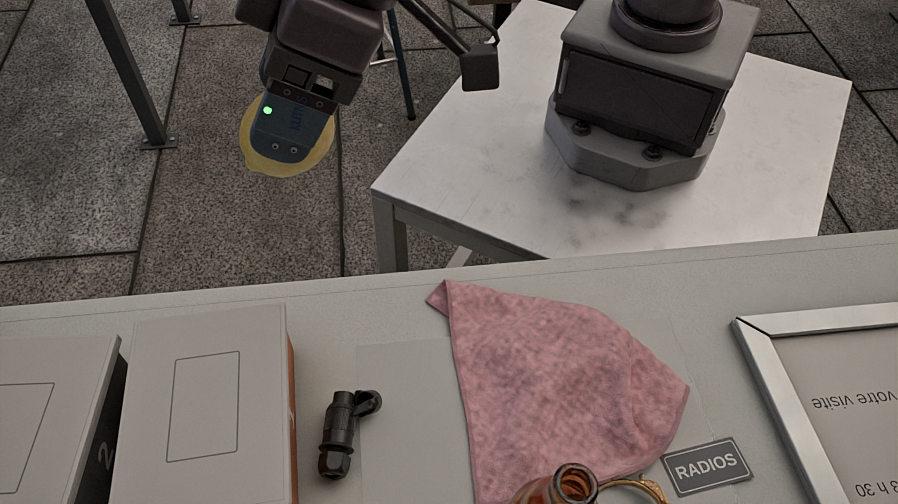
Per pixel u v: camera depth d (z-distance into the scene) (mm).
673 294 681
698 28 764
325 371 624
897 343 642
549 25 1115
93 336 561
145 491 481
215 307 667
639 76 796
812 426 580
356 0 359
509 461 554
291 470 530
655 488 534
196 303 669
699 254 714
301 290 680
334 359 632
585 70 826
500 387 601
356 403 583
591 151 865
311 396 608
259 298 673
